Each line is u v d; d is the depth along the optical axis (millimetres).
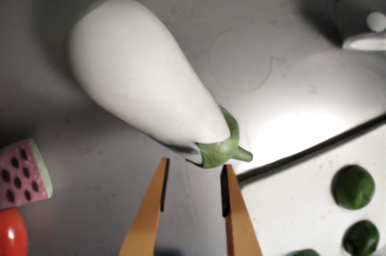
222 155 171
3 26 179
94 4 130
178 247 233
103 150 209
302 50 217
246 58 212
